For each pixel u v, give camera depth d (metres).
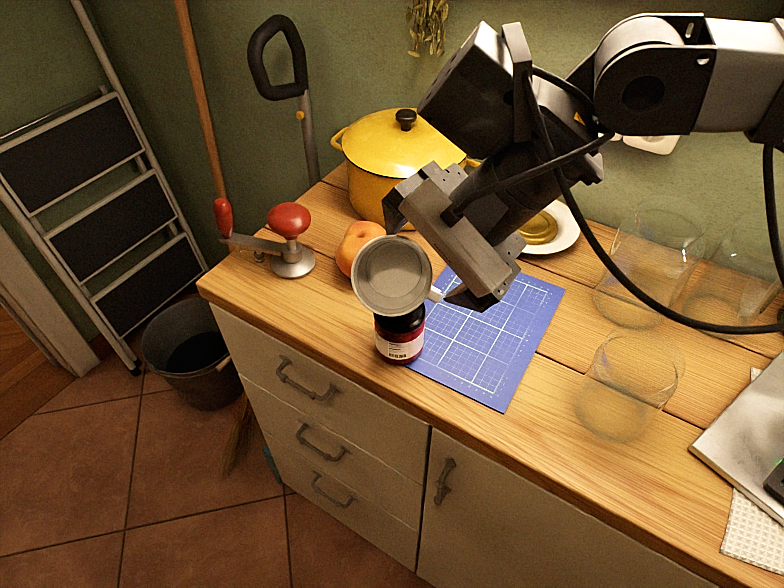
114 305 1.523
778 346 0.694
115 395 1.632
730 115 0.312
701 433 0.610
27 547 1.329
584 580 0.702
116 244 1.469
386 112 0.872
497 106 0.352
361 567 1.290
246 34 1.041
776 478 0.549
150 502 1.404
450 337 0.706
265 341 0.781
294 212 0.726
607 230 0.857
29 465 1.478
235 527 1.358
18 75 1.198
